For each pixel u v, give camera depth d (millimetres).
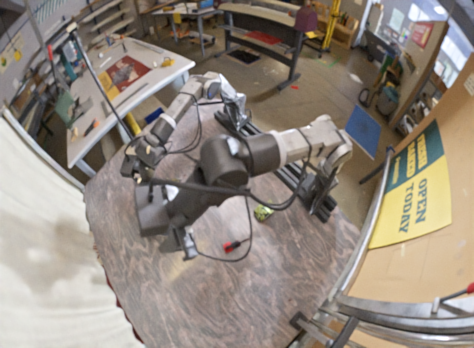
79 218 581
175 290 539
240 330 471
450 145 310
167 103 2177
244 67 2555
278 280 554
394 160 981
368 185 1548
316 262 574
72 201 578
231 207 690
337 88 2371
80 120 920
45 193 382
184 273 571
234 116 791
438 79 805
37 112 1402
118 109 907
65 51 928
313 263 573
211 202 231
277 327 469
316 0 3259
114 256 581
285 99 2153
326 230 629
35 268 177
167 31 4024
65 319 183
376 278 532
